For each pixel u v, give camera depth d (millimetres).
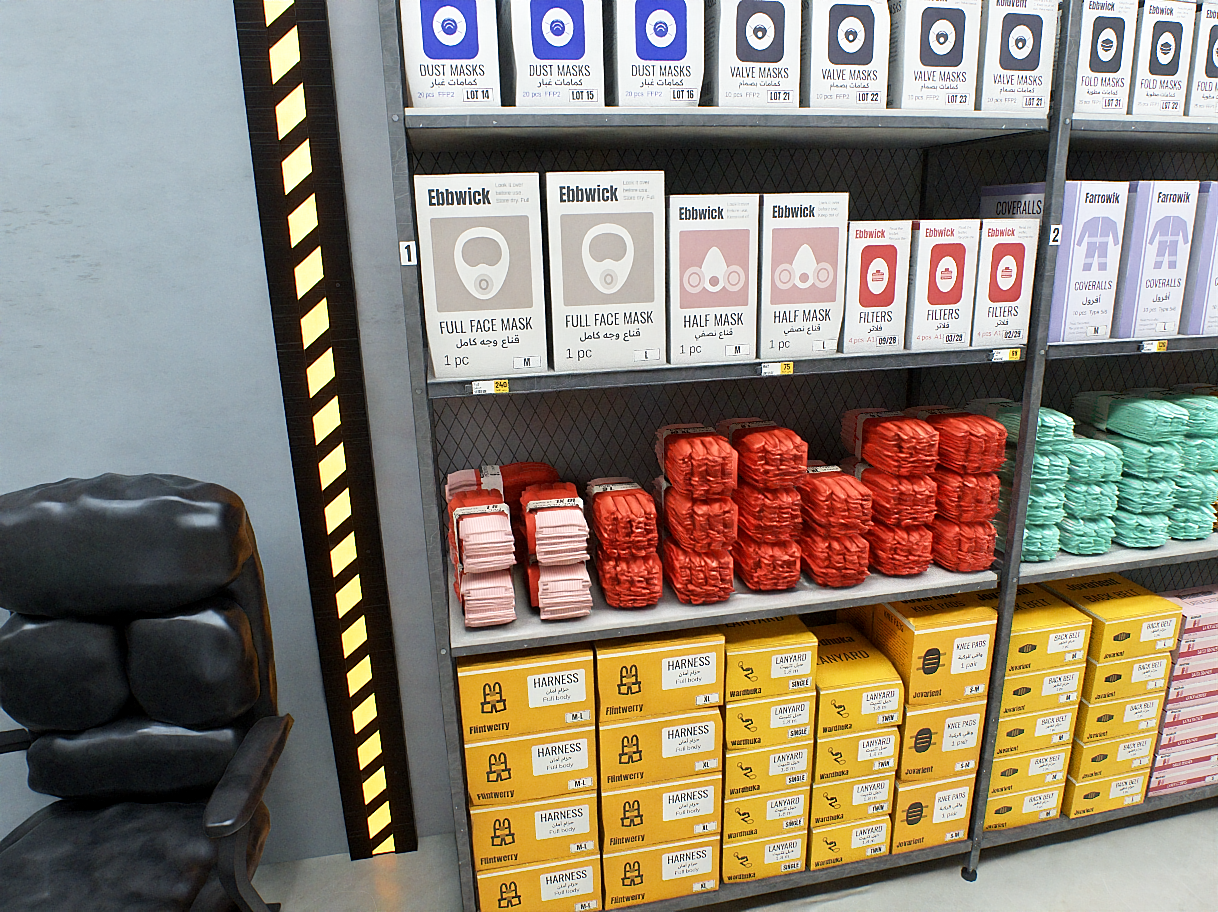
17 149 1516
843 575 1640
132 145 1555
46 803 1876
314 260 1653
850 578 1642
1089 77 1447
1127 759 1932
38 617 1476
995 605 1883
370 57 1615
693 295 1409
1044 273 1527
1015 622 1800
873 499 1700
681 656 1599
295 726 1951
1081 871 1933
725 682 1648
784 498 1582
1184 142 1736
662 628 1564
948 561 1704
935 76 1392
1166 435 1714
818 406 1992
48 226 1562
